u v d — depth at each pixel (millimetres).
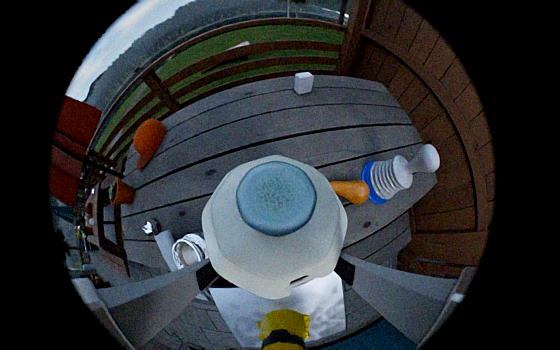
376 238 536
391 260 800
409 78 307
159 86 566
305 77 352
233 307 280
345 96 425
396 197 302
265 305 281
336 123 385
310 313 259
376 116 391
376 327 410
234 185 59
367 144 358
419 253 458
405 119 387
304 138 375
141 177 393
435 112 237
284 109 418
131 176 405
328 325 229
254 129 395
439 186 334
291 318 233
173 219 335
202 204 342
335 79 463
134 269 886
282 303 281
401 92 446
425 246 393
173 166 386
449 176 239
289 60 750
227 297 292
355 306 705
